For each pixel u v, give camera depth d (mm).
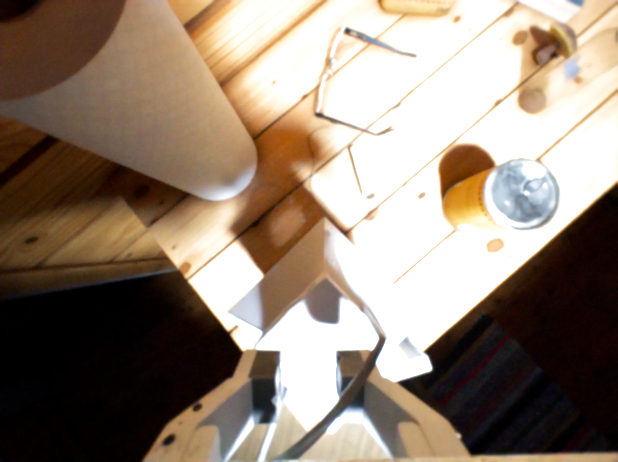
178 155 192
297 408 318
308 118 341
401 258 326
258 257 331
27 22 108
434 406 441
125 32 111
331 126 340
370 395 72
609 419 979
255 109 344
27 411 968
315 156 338
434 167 333
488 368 997
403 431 55
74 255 430
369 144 337
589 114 336
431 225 328
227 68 333
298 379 116
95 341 1046
